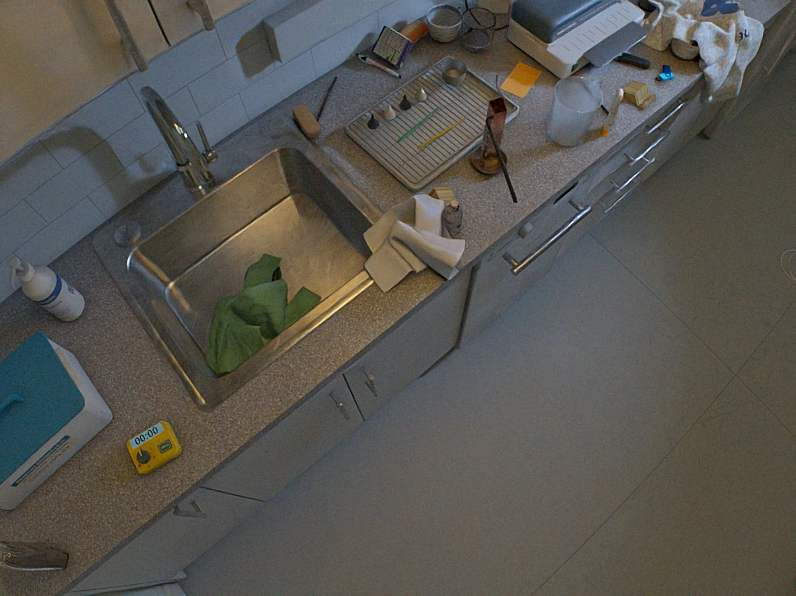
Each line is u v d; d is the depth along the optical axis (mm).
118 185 1159
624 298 2116
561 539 1783
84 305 1126
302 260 1354
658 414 1942
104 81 621
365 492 1848
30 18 496
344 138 1285
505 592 1720
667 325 2072
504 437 1918
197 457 1008
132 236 1178
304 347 1092
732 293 2123
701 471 1859
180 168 1159
